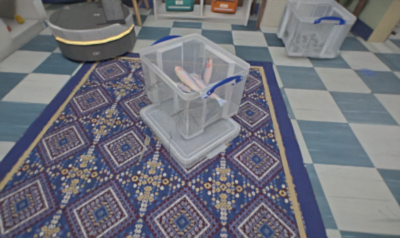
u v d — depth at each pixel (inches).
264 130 44.83
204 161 39.15
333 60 66.09
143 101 50.46
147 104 49.75
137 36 74.78
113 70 59.36
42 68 59.49
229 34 77.56
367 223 32.20
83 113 47.20
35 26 73.13
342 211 33.39
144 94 52.29
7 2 71.08
